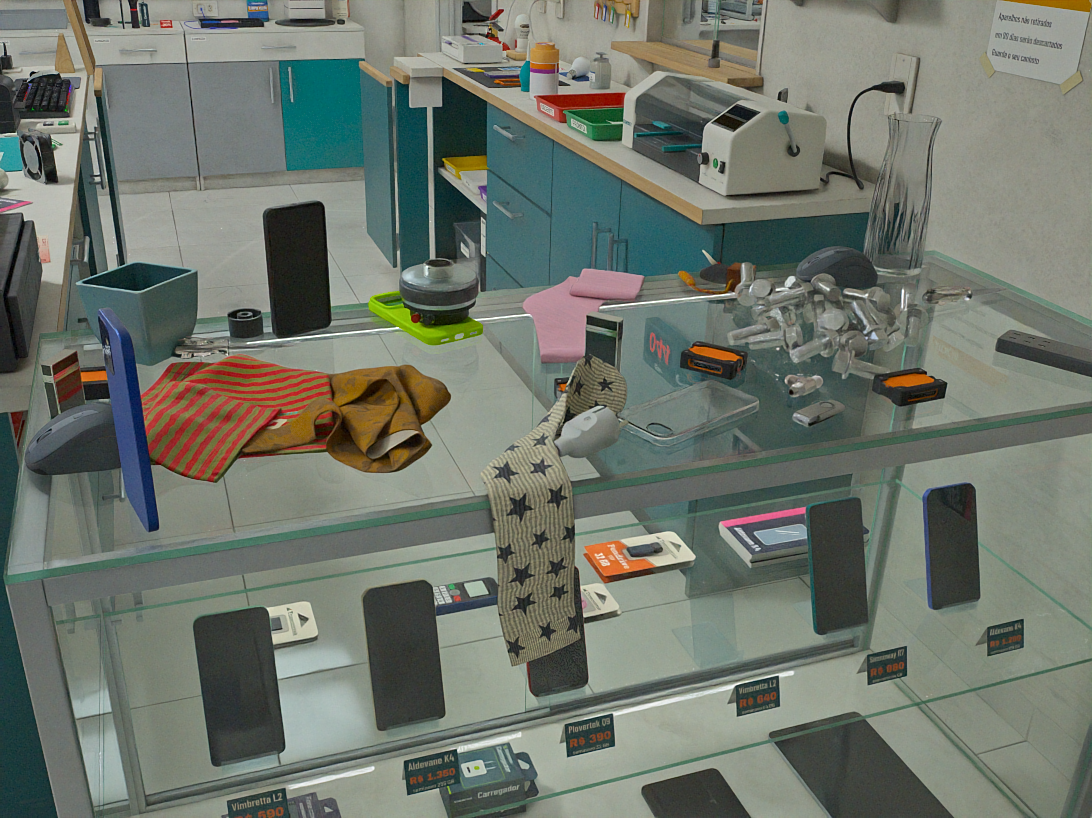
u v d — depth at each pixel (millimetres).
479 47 3635
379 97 3937
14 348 1275
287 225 1160
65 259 1667
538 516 909
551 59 2982
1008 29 1848
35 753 1447
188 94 5293
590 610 1354
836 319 1195
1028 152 1843
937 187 2068
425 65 3603
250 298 4098
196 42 5208
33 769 1456
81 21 3330
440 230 4170
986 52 1905
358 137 5656
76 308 2159
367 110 4172
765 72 2583
